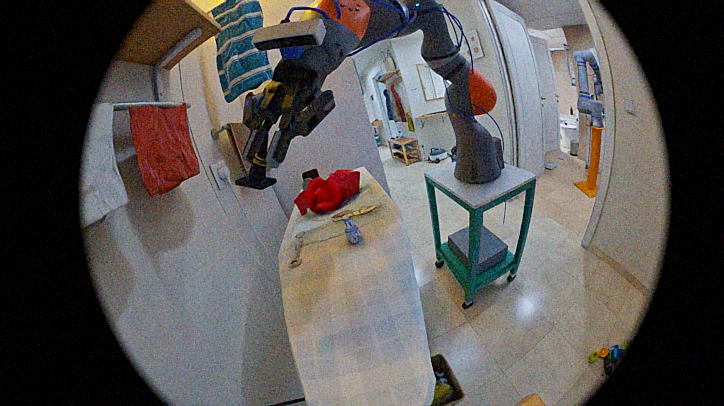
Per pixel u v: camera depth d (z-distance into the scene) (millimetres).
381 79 3407
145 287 109
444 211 1914
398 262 296
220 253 369
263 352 328
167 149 194
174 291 175
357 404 108
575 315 476
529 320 651
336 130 879
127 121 103
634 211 307
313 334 202
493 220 1527
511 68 1098
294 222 544
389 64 2863
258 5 347
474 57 1289
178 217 255
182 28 123
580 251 785
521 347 543
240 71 418
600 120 805
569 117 2586
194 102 350
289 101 182
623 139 330
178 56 192
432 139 3476
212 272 311
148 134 141
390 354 160
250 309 386
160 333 93
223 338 235
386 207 472
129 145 119
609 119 393
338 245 383
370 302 238
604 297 391
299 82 198
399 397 110
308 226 495
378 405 105
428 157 3458
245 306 372
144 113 123
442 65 532
